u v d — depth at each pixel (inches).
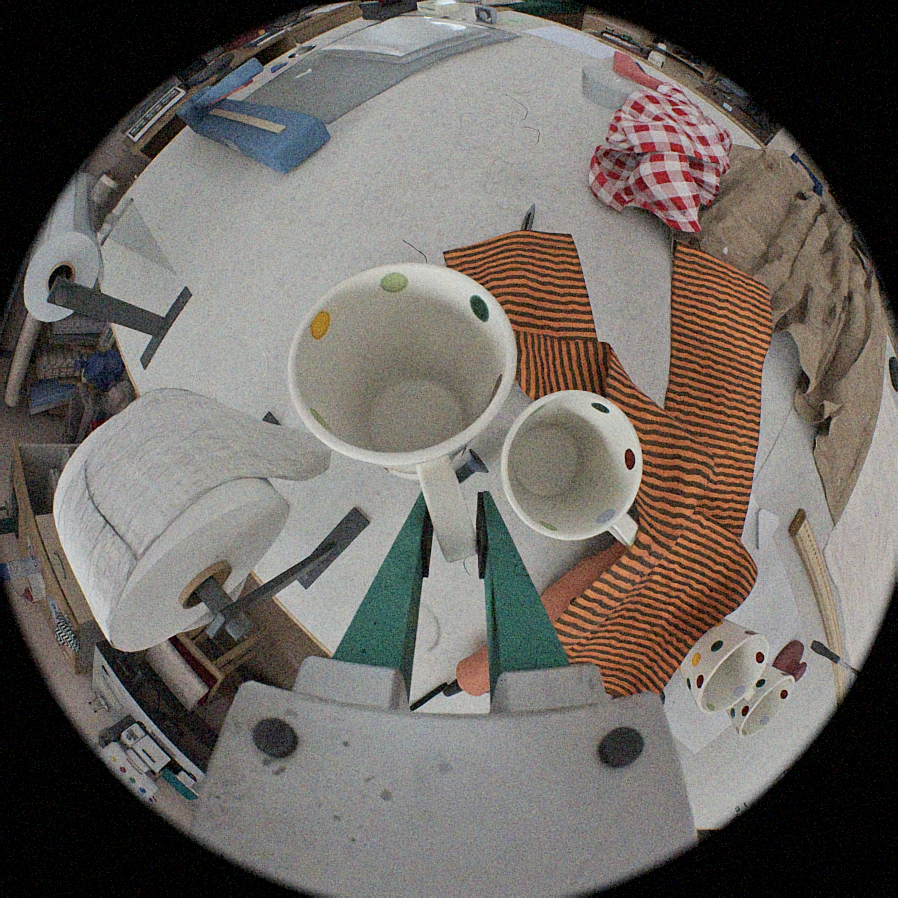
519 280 10.44
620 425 7.26
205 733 34.92
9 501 23.01
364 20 11.92
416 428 7.80
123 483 3.83
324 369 5.48
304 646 49.51
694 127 6.95
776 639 10.14
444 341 6.50
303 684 2.09
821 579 9.53
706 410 10.64
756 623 10.34
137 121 18.13
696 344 10.63
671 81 9.89
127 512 3.76
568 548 11.25
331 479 11.93
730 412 10.52
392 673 2.29
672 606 10.71
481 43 11.13
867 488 9.26
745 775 9.74
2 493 23.00
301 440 9.48
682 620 9.93
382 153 11.71
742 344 10.24
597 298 11.06
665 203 9.01
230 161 12.56
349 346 5.96
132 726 19.25
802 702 9.48
